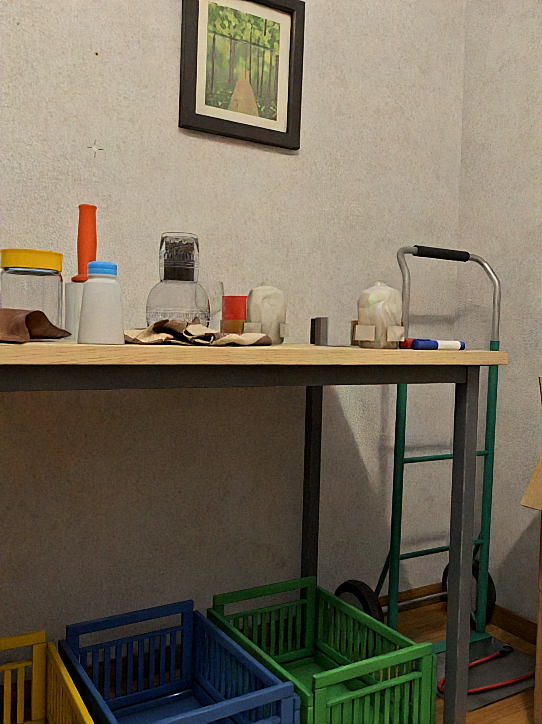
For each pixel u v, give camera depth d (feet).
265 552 5.532
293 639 5.688
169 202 4.955
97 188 4.673
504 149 6.035
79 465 4.696
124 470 4.869
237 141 5.224
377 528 6.153
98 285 2.812
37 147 4.453
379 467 6.132
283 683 3.598
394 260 6.112
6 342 2.721
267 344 3.521
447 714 4.121
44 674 4.151
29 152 4.428
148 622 5.020
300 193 5.549
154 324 3.076
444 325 6.479
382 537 6.190
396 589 5.275
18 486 4.489
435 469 6.505
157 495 5.011
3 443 4.427
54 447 4.601
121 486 4.862
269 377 3.283
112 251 4.749
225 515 5.320
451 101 6.392
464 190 6.443
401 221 6.135
